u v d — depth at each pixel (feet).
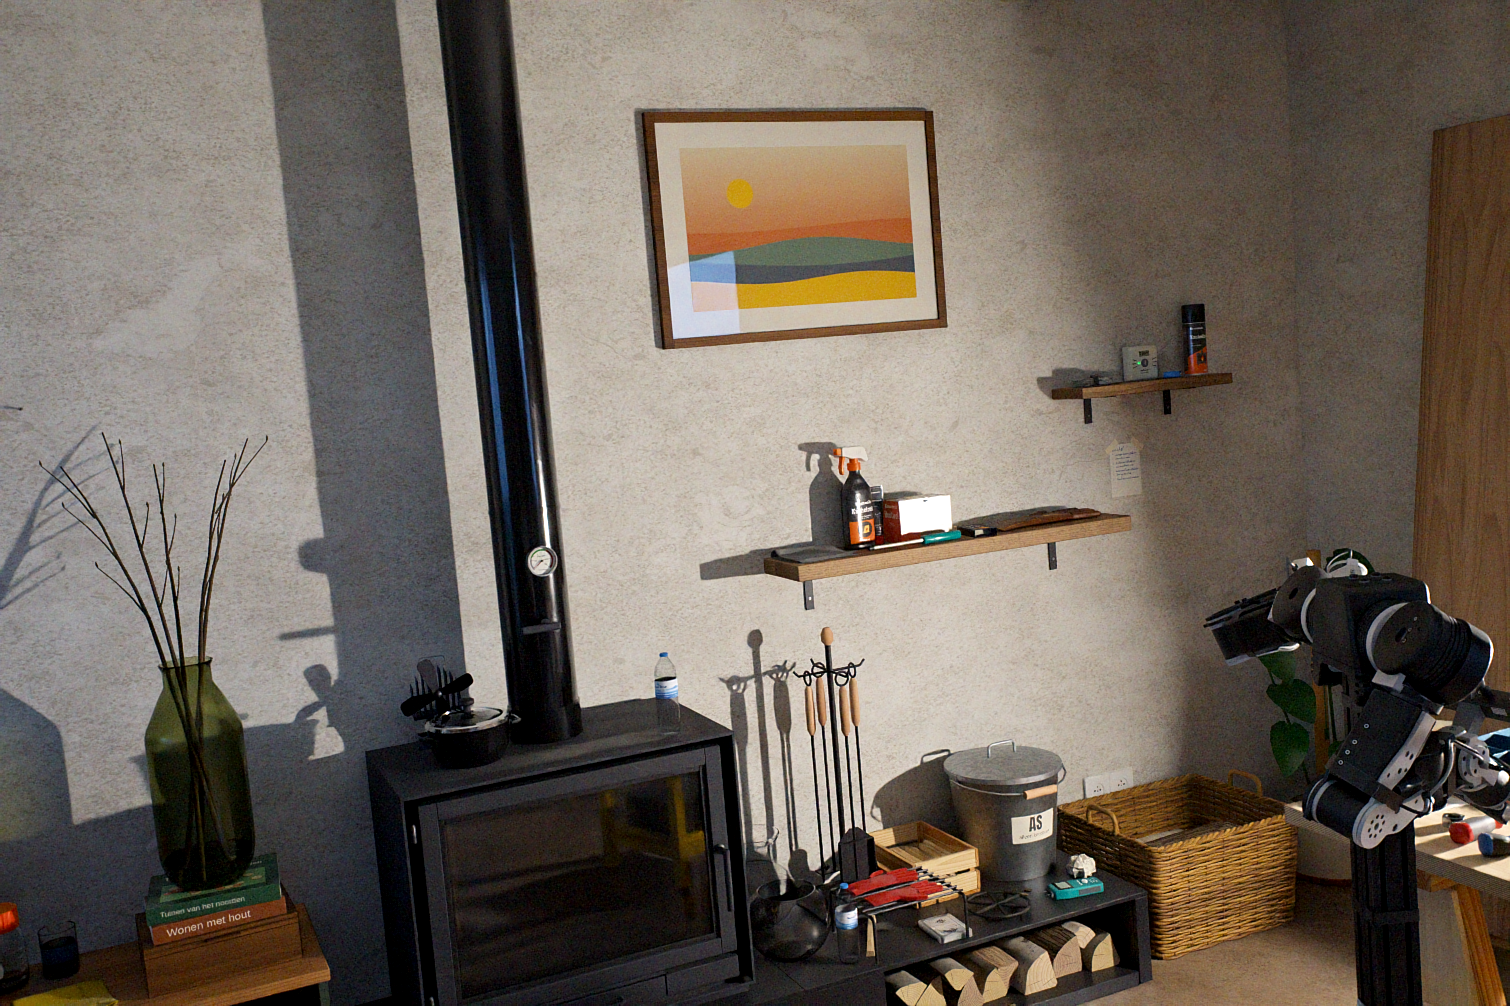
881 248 11.806
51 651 9.410
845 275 11.678
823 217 11.565
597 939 9.592
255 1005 10.078
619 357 10.944
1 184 9.145
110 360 9.461
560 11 10.605
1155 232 13.044
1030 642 12.710
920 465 12.130
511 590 9.847
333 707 10.187
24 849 9.409
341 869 10.274
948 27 12.009
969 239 12.212
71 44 9.268
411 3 10.149
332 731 10.193
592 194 10.784
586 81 10.717
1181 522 13.359
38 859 9.447
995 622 12.541
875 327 11.795
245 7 9.693
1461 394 11.847
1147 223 13.000
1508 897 6.512
